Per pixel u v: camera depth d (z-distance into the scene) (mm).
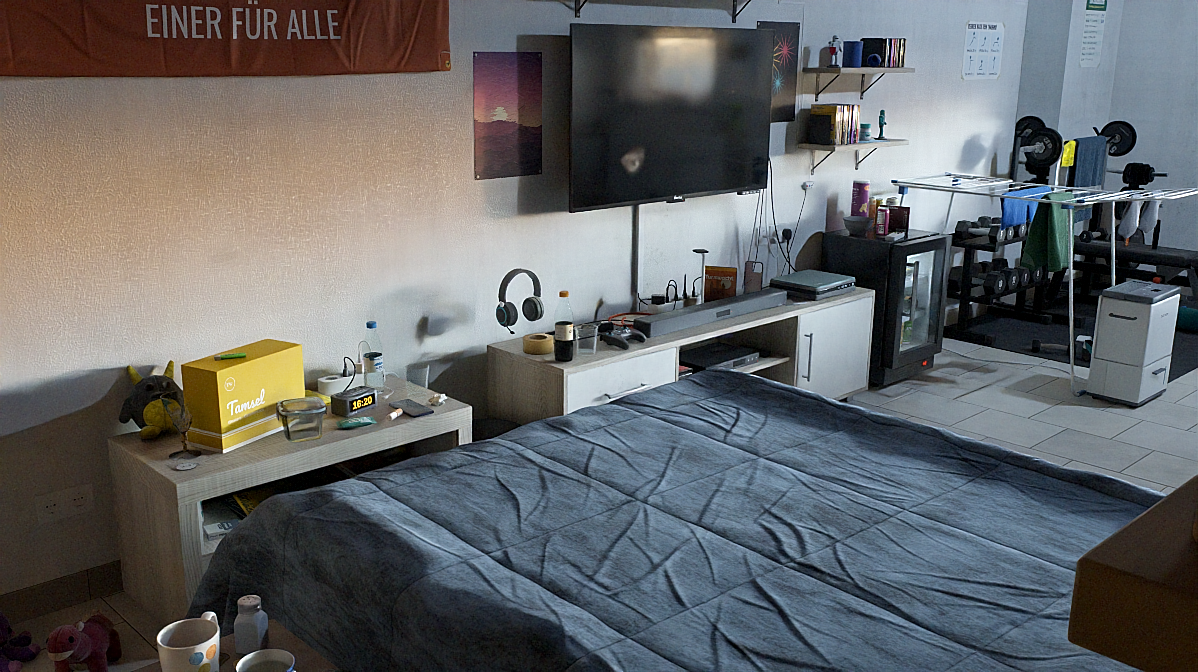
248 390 2922
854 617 1877
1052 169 6116
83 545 3015
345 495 2330
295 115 3205
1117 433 4486
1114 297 4770
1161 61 6886
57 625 2917
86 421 2956
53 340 2856
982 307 6431
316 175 3289
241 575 2326
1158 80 6917
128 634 2877
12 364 2798
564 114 3921
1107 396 4868
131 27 2835
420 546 2099
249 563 2314
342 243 3395
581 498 2350
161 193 2977
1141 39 6949
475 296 3799
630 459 2578
